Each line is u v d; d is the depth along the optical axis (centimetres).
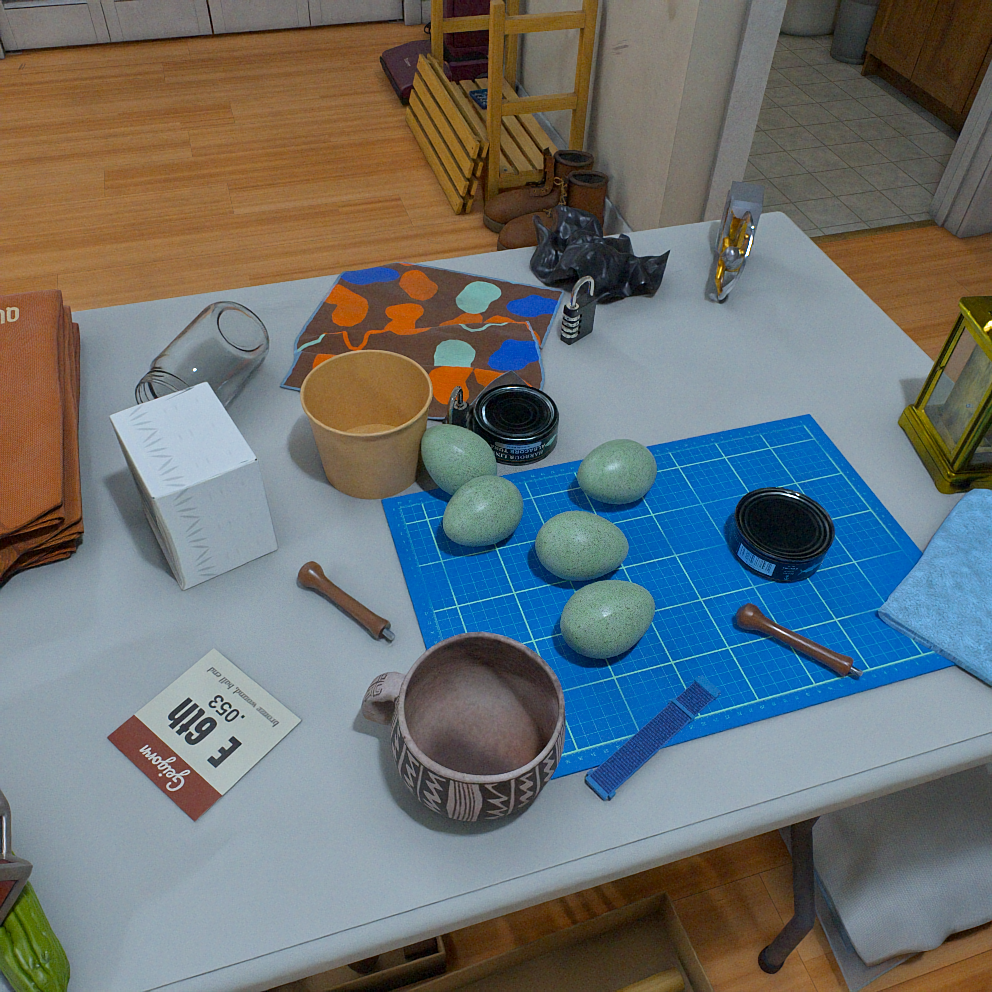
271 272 237.9
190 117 298.4
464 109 260.9
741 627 73.1
